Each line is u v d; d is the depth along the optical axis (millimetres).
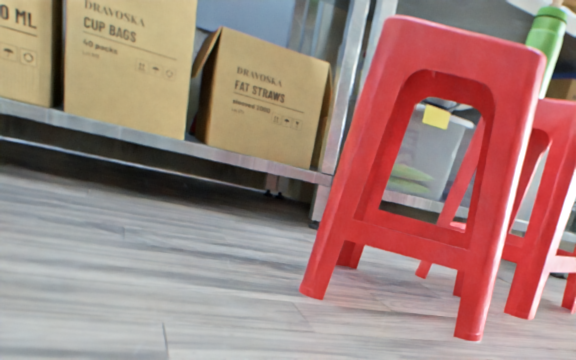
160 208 1261
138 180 1610
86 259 746
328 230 817
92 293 628
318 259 831
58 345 484
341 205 803
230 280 826
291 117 1442
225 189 1944
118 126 1228
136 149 1953
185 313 641
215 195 1721
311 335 679
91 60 1174
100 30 1157
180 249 933
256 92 1377
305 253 1178
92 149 1895
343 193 798
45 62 1155
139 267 772
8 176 1171
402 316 876
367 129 769
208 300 709
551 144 1026
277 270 963
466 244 1091
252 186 2190
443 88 974
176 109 1283
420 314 919
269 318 700
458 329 831
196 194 1633
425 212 2598
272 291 826
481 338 857
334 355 632
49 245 765
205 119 1464
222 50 1304
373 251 1438
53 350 472
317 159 1880
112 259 777
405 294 1037
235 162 1372
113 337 528
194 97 1958
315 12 1854
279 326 680
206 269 852
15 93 1155
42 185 1170
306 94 1433
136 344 526
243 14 1903
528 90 734
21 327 499
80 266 711
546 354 875
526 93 734
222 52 1306
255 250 1078
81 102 1200
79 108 1203
